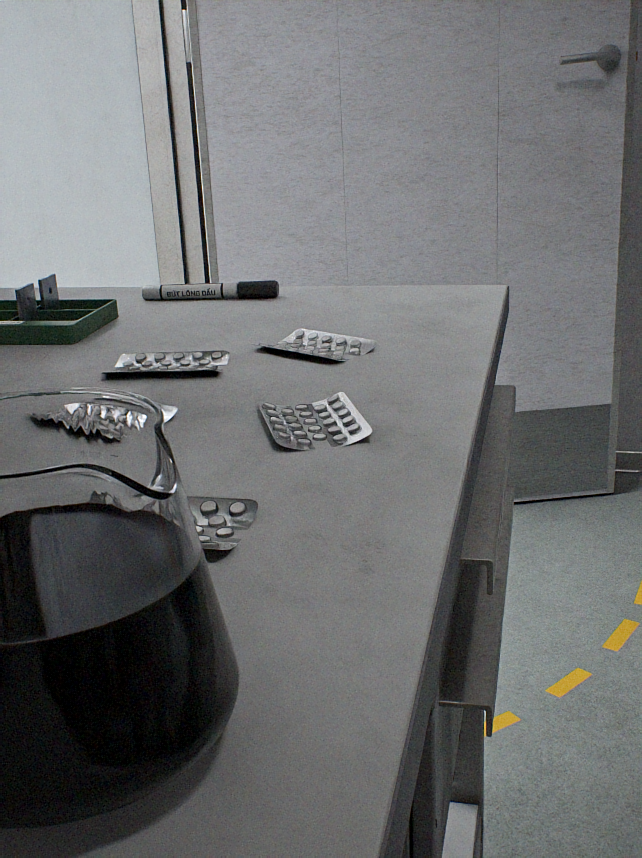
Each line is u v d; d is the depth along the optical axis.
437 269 2.252
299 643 0.381
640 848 1.366
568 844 1.379
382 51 2.088
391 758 0.314
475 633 0.728
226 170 2.121
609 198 2.254
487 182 2.205
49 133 2.221
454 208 2.213
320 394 0.683
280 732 0.329
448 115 2.148
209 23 2.026
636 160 2.388
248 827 0.288
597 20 2.127
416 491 0.515
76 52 2.149
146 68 2.109
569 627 1.916
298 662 0.369
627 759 1.543
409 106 2.131
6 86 2.206
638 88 2.336
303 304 0.962
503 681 1.756
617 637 1.873
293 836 0.284
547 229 2.257
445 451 0.568
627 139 2.216
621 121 2.203
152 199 2.201
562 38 2.129
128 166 2.208
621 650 1.832
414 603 0.406
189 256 2.226
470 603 0.769
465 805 1.141
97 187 2.239
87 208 2.260
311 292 1.016
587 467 2.460
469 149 2.177
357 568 0.437
